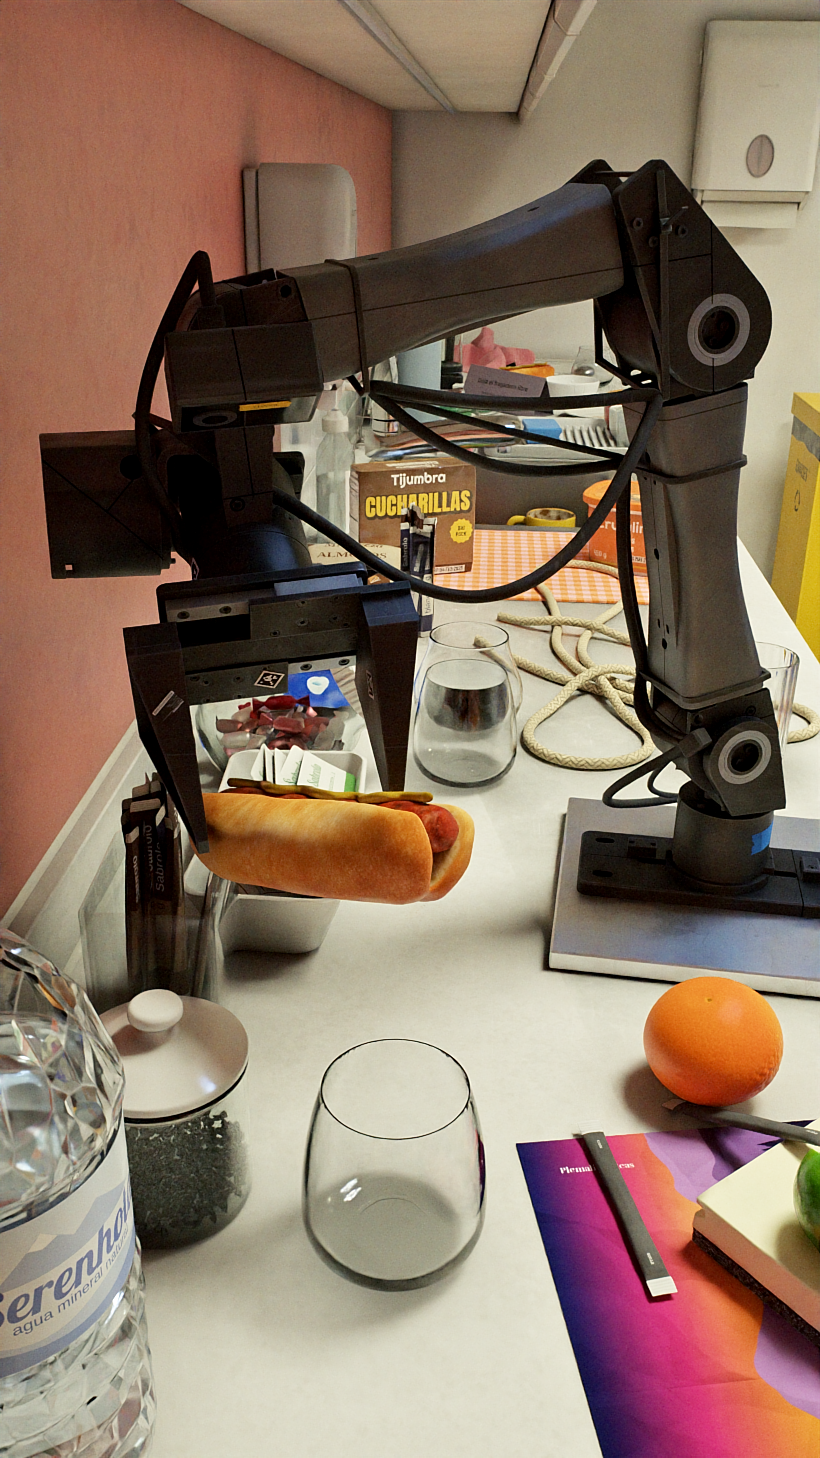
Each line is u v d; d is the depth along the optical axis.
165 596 0.590
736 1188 0.589
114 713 0.931
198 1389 0.520
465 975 0.789
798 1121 0.671
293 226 1.326
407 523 1.314
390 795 0.562
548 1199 0.618
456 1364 0.533
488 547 1.660
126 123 0.904
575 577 1.545
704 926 0.818
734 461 0.714
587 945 0.796
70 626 0.824
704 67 2.951
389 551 1.452
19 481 0.725
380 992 0.771
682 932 0.811
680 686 0.774
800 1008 0.763
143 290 0.964
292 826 0.560
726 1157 0.645
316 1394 0.519
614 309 0.710
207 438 0.641
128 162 0.912
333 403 1.421
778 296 3.194
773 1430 0.506
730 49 2.869
